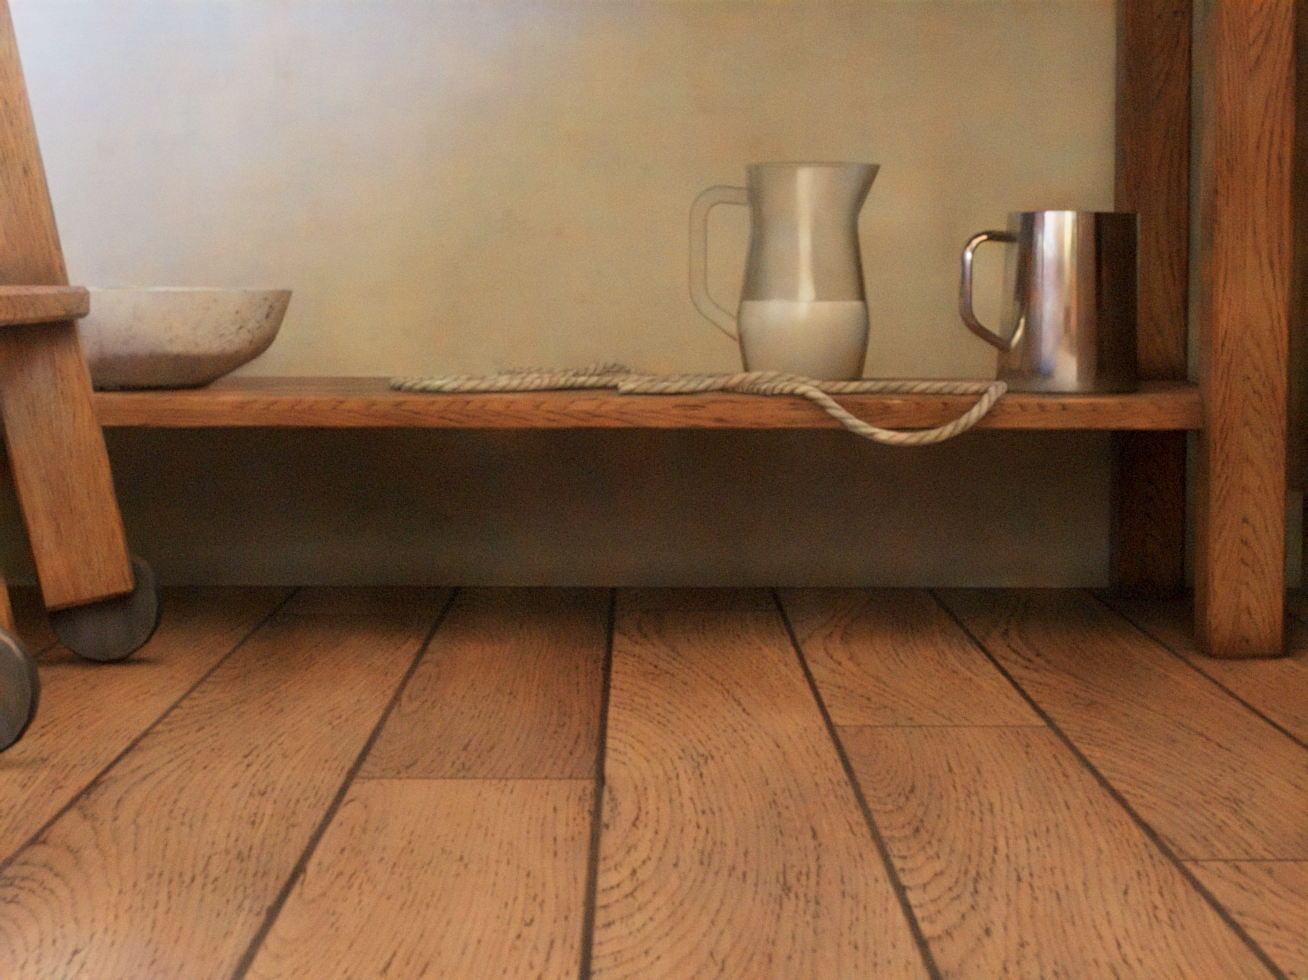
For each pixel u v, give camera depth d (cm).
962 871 134.3
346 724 177.3
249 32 251.4
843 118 252.2
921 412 210.1
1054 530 255.0
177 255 252.8
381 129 252.1
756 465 254.5
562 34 251.6
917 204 252.8
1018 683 195.7
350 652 210.7
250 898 128.0
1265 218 205.9
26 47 251.4
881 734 174.1
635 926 122.9
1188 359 254.0
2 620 162.8
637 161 252.4
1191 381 254.1
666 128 252.2
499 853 138.2
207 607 238.4
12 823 145.0
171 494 254.4
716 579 255.2
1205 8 209.3
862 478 254.6
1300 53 231.0
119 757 164.9
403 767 162.0
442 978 113.7
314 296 253.1
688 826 145.1
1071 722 178.8
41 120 251.9
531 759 164.8
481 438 254.2
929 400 210.2
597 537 254.9
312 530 254.7
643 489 254.6
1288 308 206.5
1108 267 219.2
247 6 251.2
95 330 214.4
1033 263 219.7
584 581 255.1
